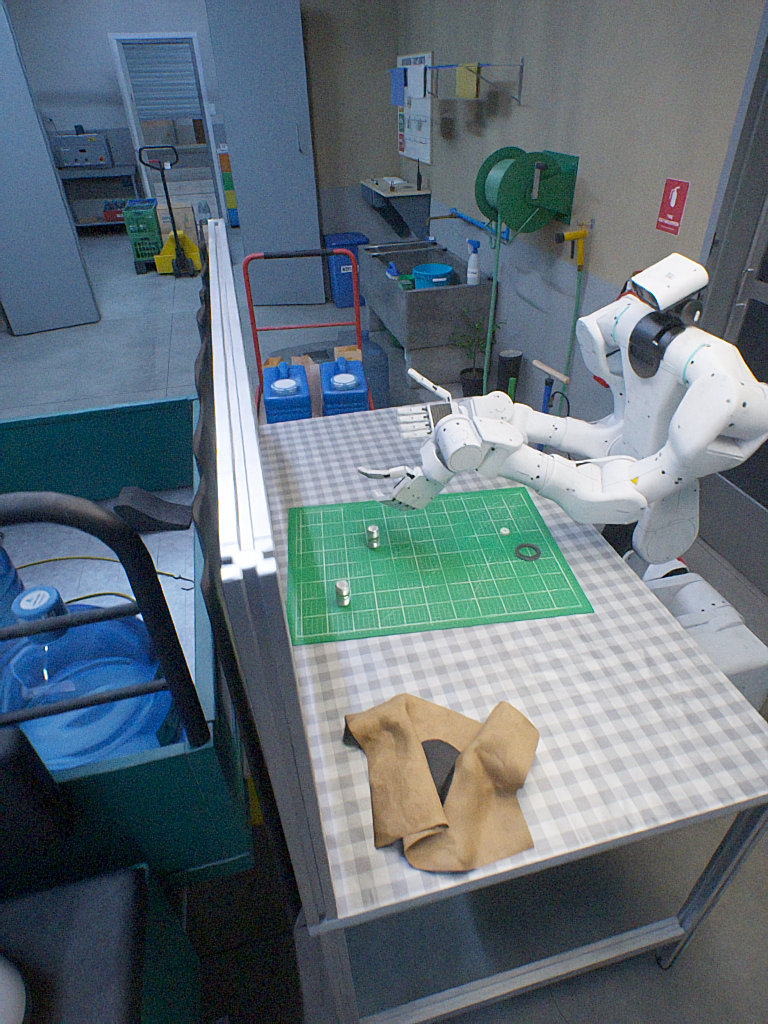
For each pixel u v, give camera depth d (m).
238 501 0.507
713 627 1.669
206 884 1.519
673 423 1.125
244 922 1.448
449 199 4.191
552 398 2.726
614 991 1.322
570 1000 1.311
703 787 0.887
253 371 4.202
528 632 1.141
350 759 0.937
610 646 1.109
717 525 2.472
